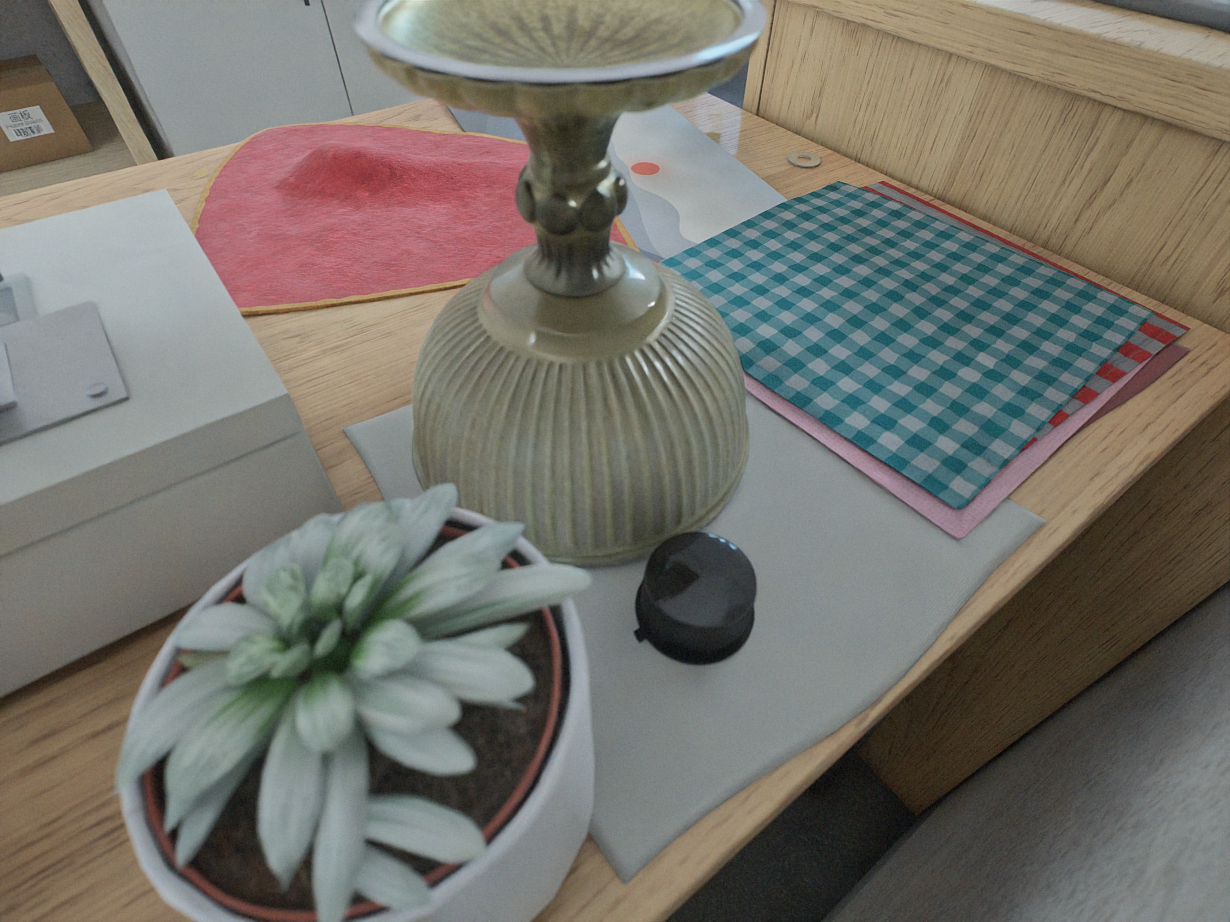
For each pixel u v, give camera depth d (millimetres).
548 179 202
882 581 253
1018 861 307
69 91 1855
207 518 215
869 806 889
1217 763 212
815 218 427
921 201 457
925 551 262
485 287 252
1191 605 466
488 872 120
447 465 244
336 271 384
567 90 145
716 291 369
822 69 514
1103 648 538
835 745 212
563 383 224
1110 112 380
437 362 244
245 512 223
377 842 125
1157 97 352
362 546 145
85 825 193
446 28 195
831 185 467
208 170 474
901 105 476
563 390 224
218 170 468
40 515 182
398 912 113
